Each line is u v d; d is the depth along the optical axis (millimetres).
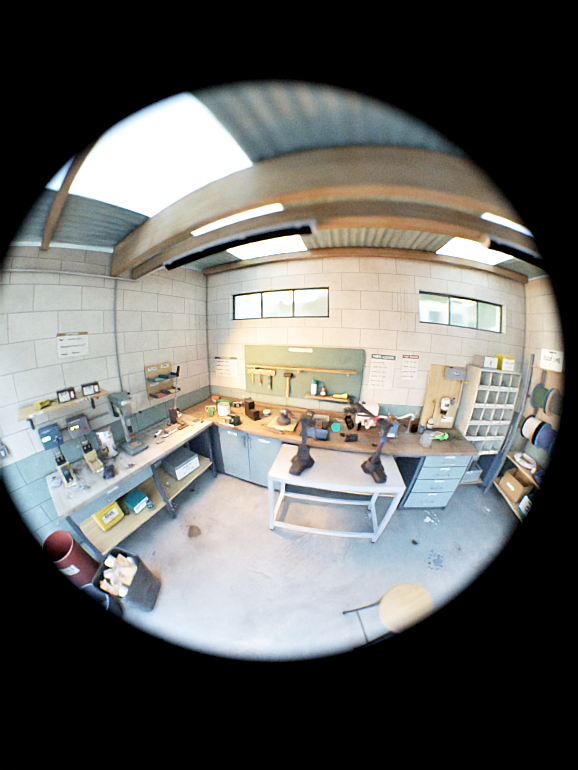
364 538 1255
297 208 823
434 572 640
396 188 444
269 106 261
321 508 1738
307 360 2258
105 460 1134
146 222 959
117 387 1483
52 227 448
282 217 865
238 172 653
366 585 770
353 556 1085
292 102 238
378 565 927
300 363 2298
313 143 469
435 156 291
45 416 782
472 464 1532
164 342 2034
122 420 1392
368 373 2029
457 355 1554
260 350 2467
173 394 2223
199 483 2102
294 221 848
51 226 435
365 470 1282
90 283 1079
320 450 1640
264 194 643
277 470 1381
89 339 1171
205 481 2155
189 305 2353
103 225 805
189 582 823
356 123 297
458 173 276
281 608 679
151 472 1310
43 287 681
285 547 1272
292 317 2328
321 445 1667
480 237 488
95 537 758
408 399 1884
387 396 1982
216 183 709
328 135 403
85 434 1075
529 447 787
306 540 1338
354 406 1476
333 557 1114
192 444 2463
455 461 1185
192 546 1194
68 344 982
